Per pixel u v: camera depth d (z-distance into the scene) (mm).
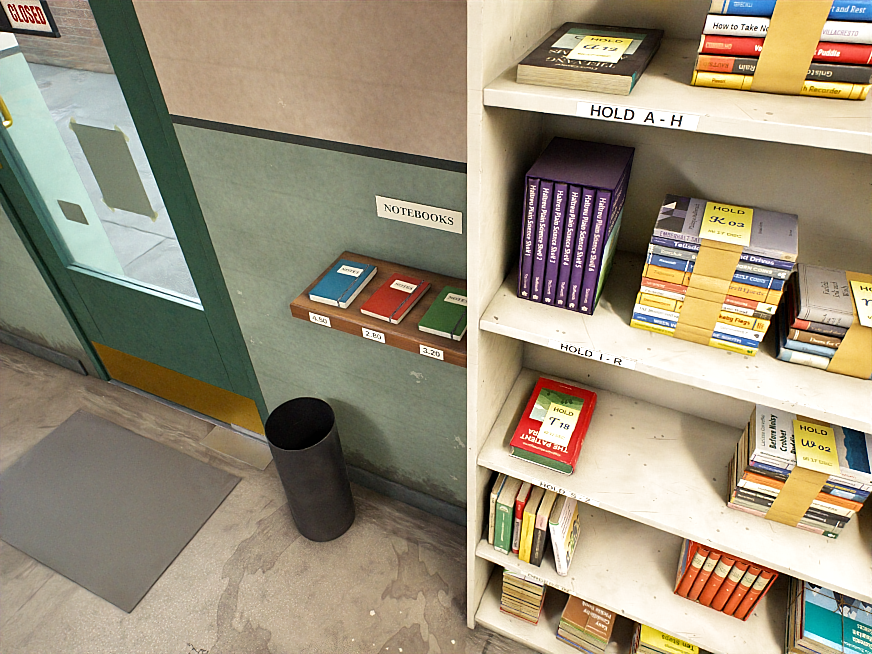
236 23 1144
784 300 873
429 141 1119
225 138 1344
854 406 768
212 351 1988
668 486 1100
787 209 903
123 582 1822
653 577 1333
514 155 885
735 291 796
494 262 932
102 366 2461
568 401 1223
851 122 584
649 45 734
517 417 1241
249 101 1248
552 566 1361
